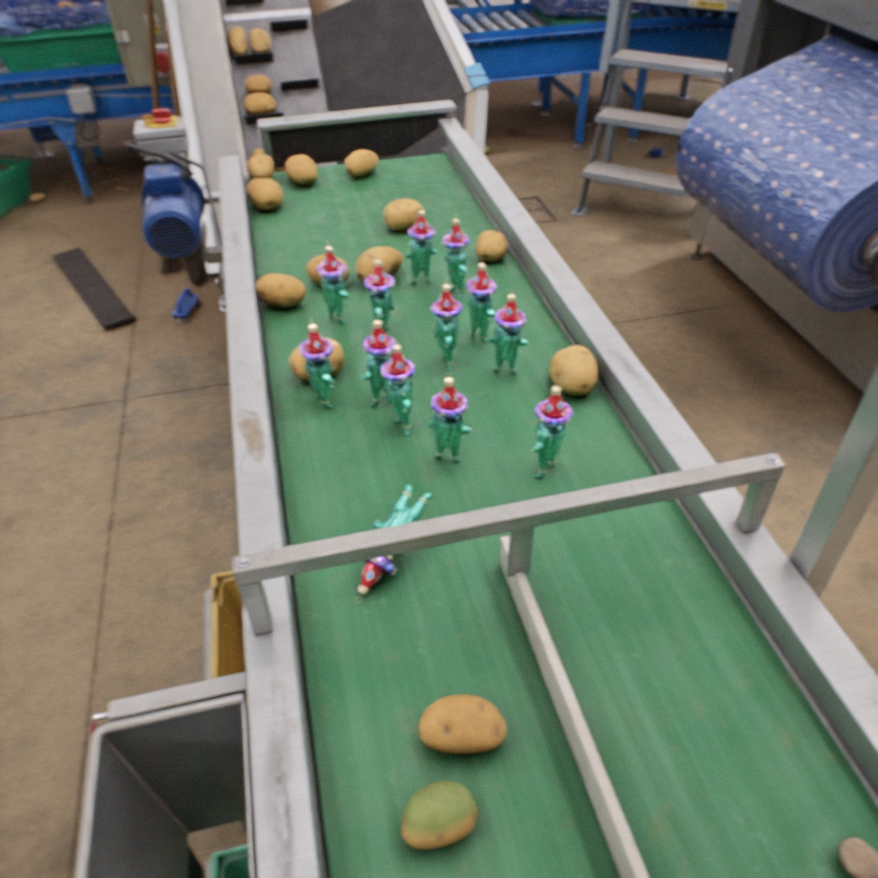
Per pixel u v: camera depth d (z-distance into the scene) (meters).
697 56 4.121
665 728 0.867
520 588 0.952
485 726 0.820
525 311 1.538
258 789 0.775
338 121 2.178
